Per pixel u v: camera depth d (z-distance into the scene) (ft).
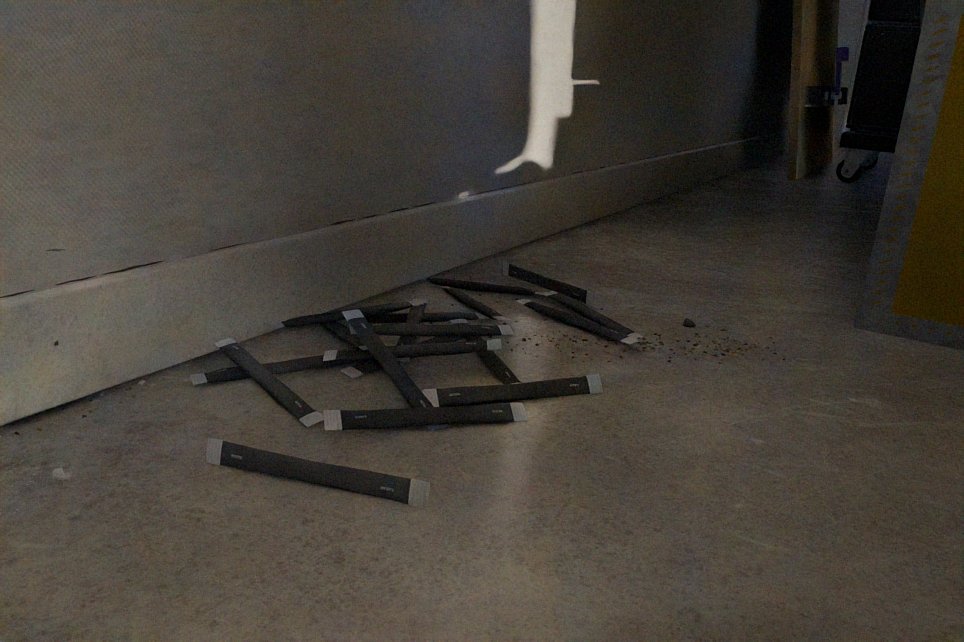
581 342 1.727
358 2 1.708
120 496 1.036
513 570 0.938
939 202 1.770
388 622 0.838
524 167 2.559
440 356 1.598
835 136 9.112
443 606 0.868
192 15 1.355
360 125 1.813
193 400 1.333
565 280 2.214
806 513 1.095
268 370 1.442
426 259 2.117
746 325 1.913
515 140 2.464
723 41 4.200
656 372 1.581
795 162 4.703
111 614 0.819
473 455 1.207
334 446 1.208
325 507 1.045
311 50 1.622
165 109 1.355
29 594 0.838
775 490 1.153
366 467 1.153
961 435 1.369
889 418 1.425
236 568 0.909
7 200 1.153
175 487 1.067
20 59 1.119
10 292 1.191
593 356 1.648
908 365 1.704
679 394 1.480
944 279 1.808
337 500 1.063
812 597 0.915
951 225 1.769
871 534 1.050
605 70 2.937
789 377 1.596
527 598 0.890
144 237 1.380
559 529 1.027
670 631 0.848
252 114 1.527
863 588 0.935
